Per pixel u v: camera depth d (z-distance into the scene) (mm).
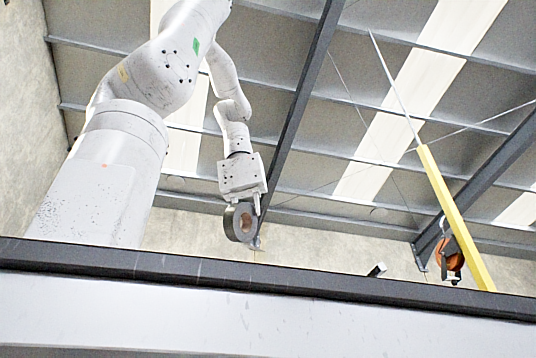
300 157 7622
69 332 237
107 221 298
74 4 5435
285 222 8887
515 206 8956
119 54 5765
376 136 7309
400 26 5746
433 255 9476
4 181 5127
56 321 239
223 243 8160
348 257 8753
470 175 8095
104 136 363
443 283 8936
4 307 238
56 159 6757
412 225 9322
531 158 7774
